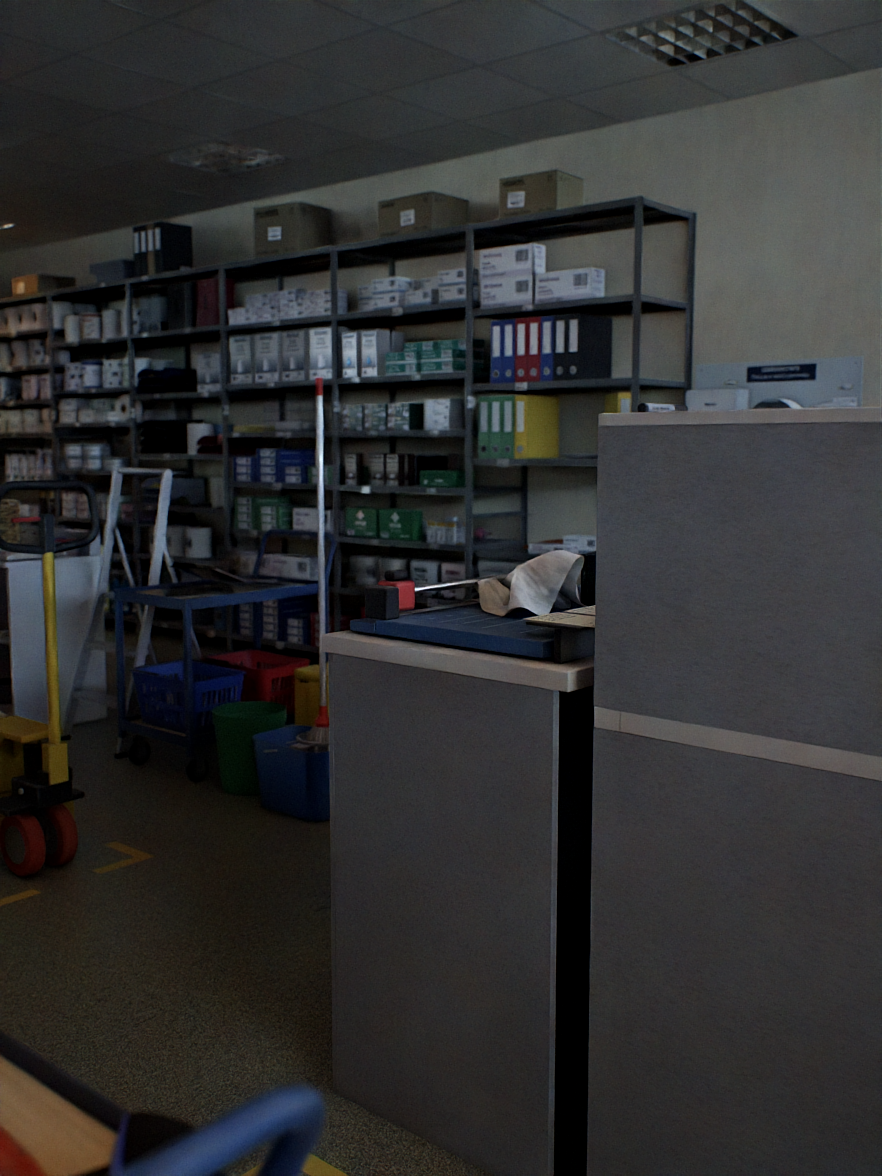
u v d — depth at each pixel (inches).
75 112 222.78
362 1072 90.88
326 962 116.75
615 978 74.23
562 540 238.37
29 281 341.12
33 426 346.66
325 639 89.22
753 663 66.02
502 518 257.44
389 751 85.81
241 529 286.71
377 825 87.34
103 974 114.17
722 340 219.30
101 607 207.18
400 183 268.27
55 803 140.86
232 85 205.86
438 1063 85.34
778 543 64.39
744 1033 68.52
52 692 136.35
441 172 260.07
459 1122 84.47
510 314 238.21
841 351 204.74
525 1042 79.69
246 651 205.79
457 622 86.12
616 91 209.10
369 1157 84.85
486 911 80.96
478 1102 83.07
